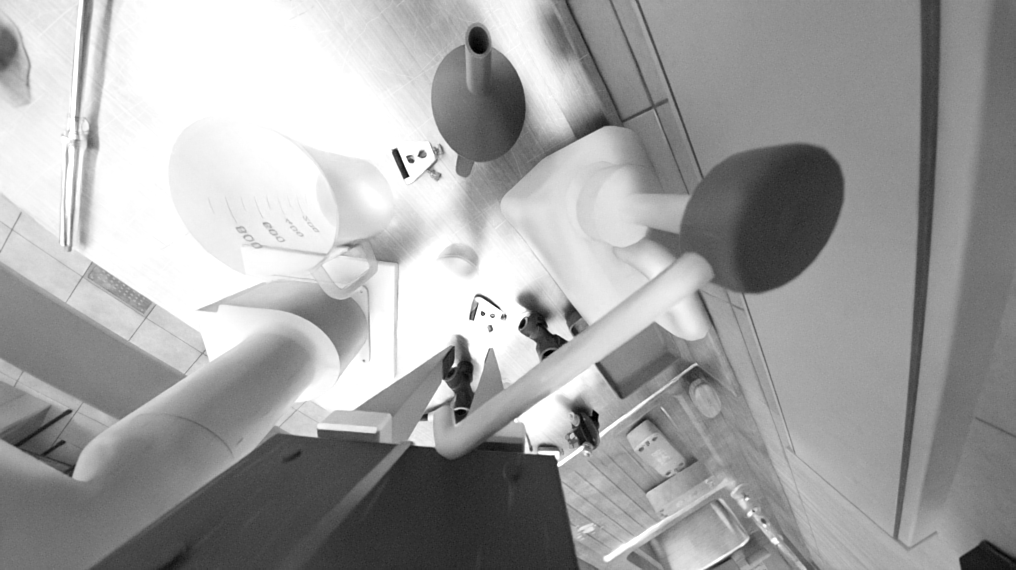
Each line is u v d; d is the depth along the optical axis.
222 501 0.063
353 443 0.087
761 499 0.727
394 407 0.116
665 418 0.521
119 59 0.212
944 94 0.061
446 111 0.240
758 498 0.721
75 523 0.097
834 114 0.081
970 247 0.075
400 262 0.316
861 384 0.142
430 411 0.408
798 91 0.086
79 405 1.184
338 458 0.080
